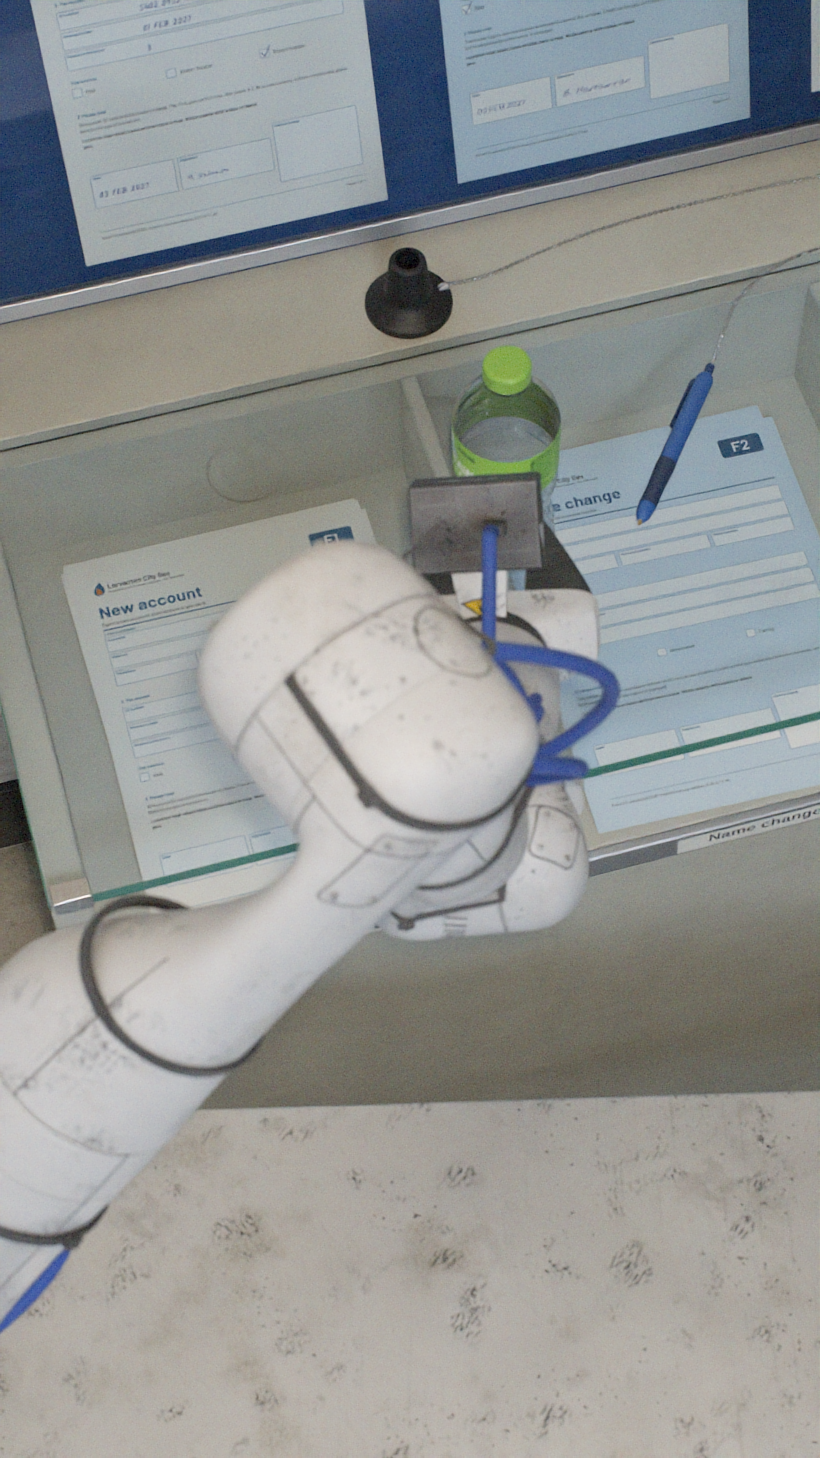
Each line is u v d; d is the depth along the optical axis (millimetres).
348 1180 1529
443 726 929
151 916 1039
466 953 1876
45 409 1860
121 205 1863
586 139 1921
